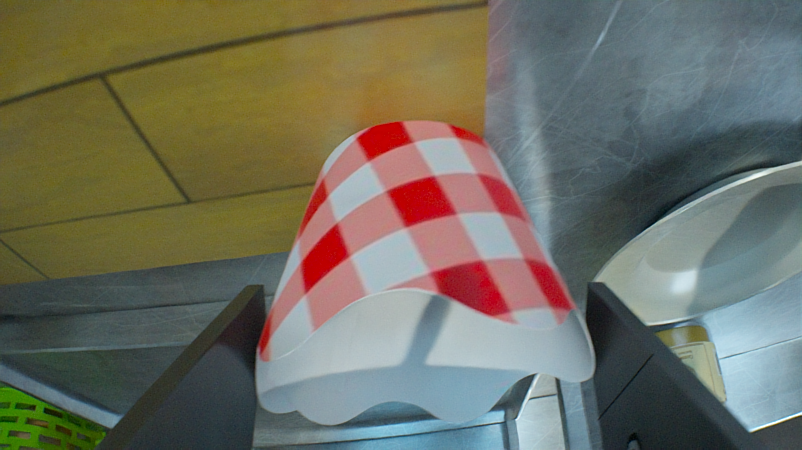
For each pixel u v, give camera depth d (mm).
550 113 129
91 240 145
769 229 200
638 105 131
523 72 117
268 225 152
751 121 141
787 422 399
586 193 163
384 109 119
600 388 118
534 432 395
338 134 124
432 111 121
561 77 119
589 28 108
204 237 153
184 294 187
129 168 121
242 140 120
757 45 116
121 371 245
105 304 187
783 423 399
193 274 175
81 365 235
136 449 62
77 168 117
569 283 221
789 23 110
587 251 197
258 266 175
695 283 222
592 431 393
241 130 117
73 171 118
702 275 222
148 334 184
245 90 107
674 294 222
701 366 280
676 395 80
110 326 185
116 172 122
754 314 317
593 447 388
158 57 96
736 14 107
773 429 398
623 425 103
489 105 125
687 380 80
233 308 110
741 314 310
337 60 105
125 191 129
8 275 156
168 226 145
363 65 107
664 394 84
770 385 399
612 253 202
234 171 129
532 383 292
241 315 109
